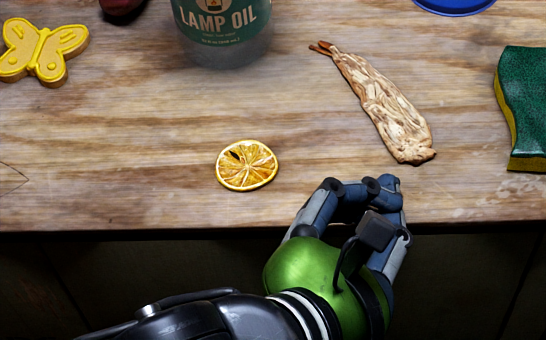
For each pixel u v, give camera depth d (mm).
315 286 598
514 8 835
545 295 882
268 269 616
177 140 784
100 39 843
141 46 836
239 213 747
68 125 798
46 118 803
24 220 755
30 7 867
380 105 785
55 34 836
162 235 753
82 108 806
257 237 755
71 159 781
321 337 572
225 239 779
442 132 774
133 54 832
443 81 799
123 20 852
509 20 829
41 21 858
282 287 604
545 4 836
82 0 868
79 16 858
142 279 850
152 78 818
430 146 764
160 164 774
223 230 745
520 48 780
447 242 783
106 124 797
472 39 820
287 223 741
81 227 749
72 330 964
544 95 756
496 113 781
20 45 832
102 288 869
